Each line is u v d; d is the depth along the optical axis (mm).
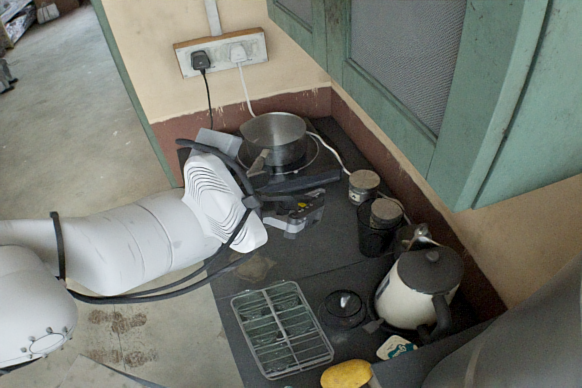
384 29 307
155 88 1045
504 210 603
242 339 787
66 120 2857
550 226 498
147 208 280
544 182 310
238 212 281
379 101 360
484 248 697
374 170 1117
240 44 952
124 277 244
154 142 1372
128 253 245
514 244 599
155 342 1546
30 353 175
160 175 2287
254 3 913
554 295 218
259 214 292
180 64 961
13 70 3960
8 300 164
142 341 1549
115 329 1591
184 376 1431
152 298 267
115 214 262
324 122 1290
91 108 2941
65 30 4806
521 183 295
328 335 783
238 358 755
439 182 307
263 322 814
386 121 363
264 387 706
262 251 947
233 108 1193
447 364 434
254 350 764
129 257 246
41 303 177
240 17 938
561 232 476
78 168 2403
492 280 694
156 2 828
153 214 277
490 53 191
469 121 239
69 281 1782
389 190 1060
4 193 2296
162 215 280
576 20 158
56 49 4209
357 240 952
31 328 168
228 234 285
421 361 545
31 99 3246
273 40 1028
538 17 155
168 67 1002
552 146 262
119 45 894
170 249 275
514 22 161
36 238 224
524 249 574
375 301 787
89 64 3631
